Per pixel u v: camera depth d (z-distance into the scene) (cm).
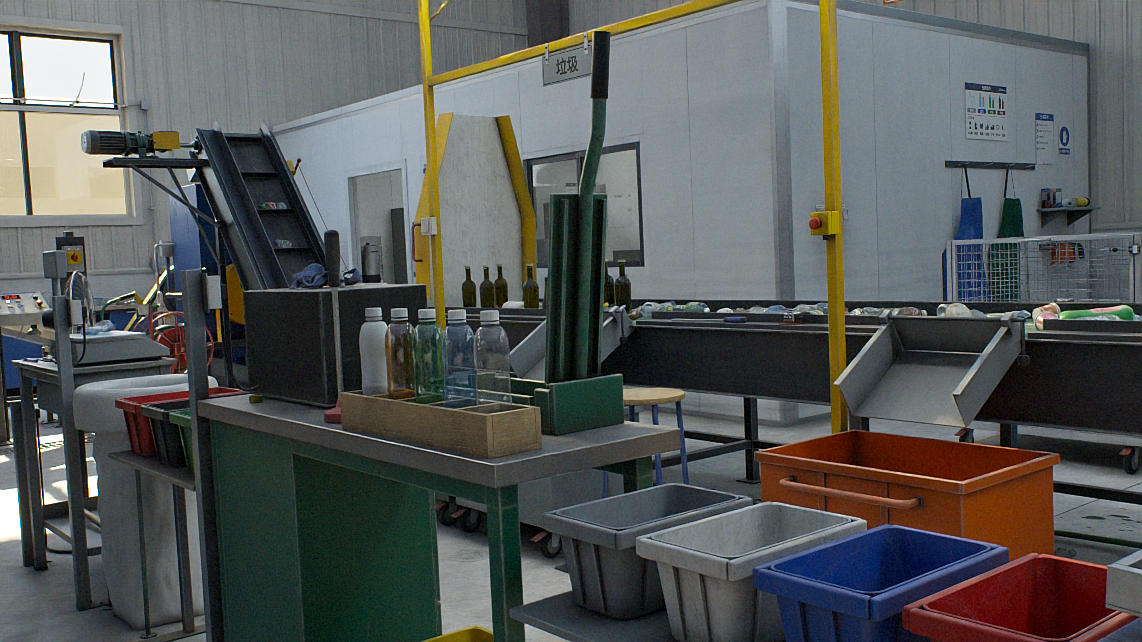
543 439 192.4
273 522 246.1
